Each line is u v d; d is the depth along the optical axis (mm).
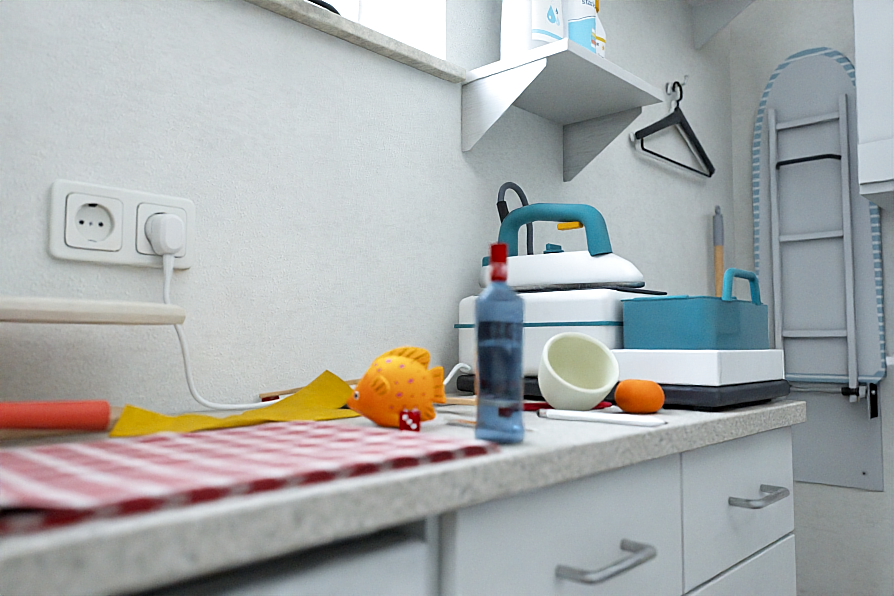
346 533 386
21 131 695
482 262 1130
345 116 995
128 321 652
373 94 1036
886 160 1506
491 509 502
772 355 928
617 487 629
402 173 1071
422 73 1113
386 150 1049
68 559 284
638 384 787
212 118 845
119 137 764
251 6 892
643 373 861
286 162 919
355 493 392
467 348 1055
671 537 700
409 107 1089
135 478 374
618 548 625
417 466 445
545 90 1201
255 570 400
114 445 498
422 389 654
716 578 779
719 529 783
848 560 1783
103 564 294
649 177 1656
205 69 842
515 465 497
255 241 881
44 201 707
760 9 2004
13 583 270
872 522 1752
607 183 1514
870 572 1750
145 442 511
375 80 1040
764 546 879
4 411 524
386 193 1045
